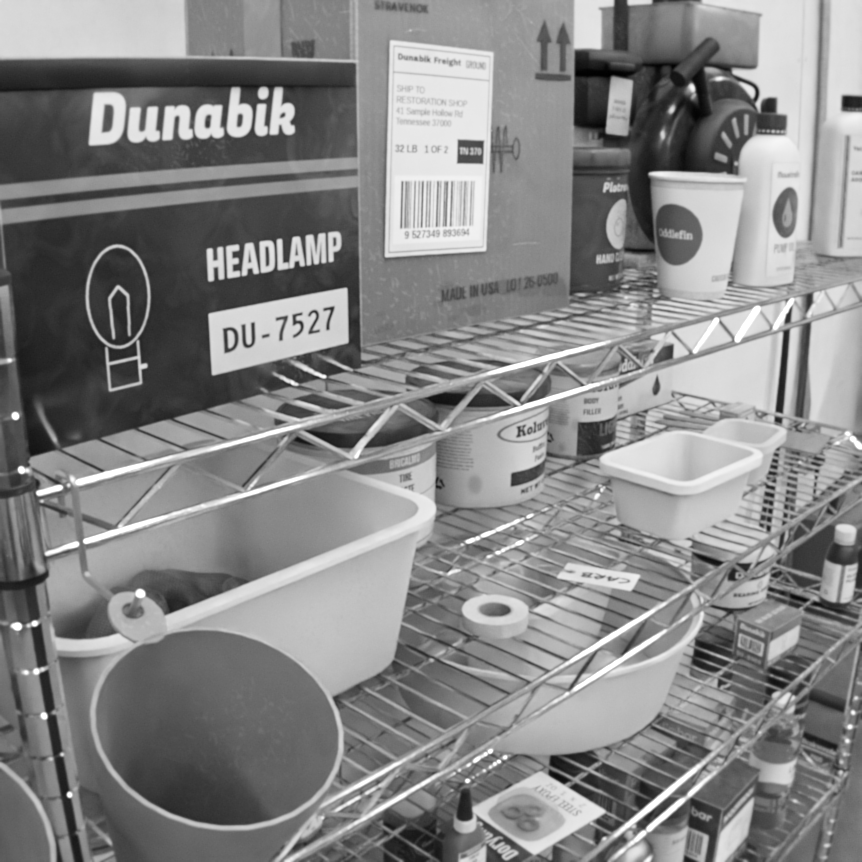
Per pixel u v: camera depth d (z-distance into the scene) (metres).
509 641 1.110
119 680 0.433
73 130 0.481
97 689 0.407
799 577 1.875
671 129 1.017
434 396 1.093
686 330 1.776
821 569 1.841
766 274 0.968
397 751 1.460
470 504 1.117
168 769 0.484
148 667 0.447
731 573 1.357
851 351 2.356
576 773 1.185
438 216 0.745
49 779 0.495
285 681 0.460
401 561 0.758
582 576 0.954
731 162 1.039
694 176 0.944
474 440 1.092
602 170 0.906
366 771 0.670
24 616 0.468
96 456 1.020
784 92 1.872
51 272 0.489
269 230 0.588
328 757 0.433
